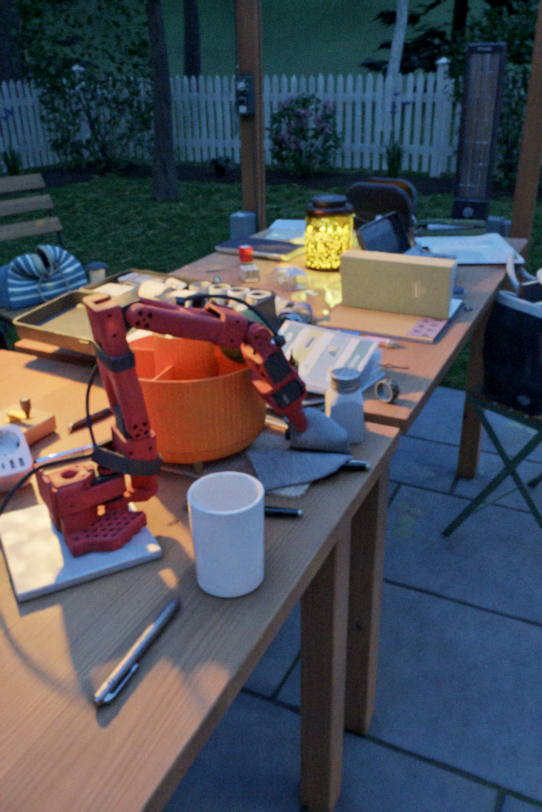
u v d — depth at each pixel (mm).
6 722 558
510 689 1493
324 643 1072
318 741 1170
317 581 1027
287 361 777
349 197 2068
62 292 2522
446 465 2314
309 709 1148
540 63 3054
